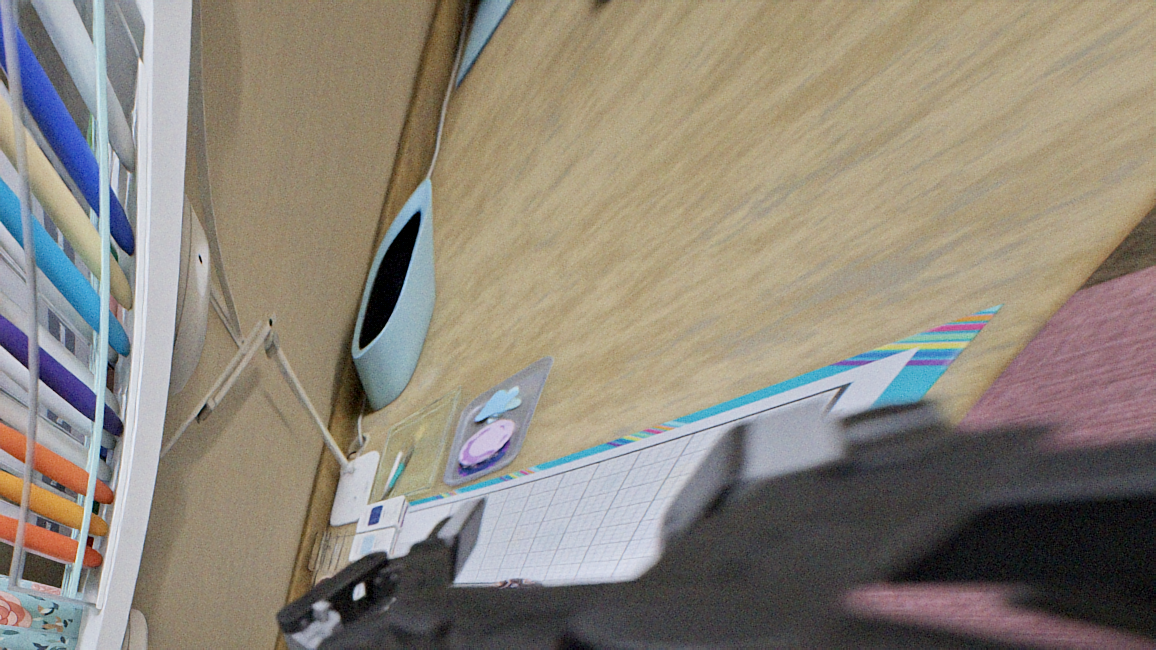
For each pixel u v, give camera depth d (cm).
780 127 44.2
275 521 66.8
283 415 62.6
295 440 66.6
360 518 64.9
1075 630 45.3
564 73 60.5
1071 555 5.7
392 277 66.3
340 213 64.5
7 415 19.0
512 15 69.2
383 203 72.5
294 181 56.3
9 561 36.2
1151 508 5.4
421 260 59.0
